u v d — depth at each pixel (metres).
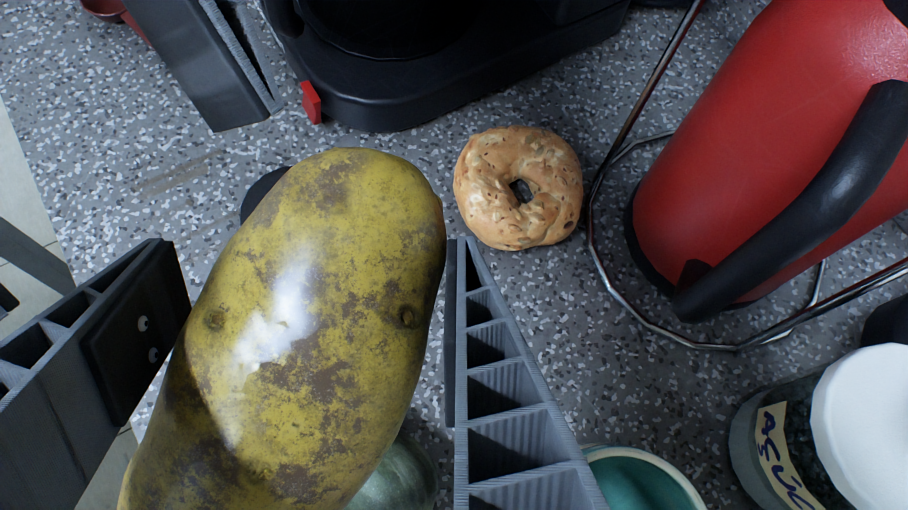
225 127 0.117
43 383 0.088
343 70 0.418
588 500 0.067
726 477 0.370
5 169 1.390
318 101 0.415
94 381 0.100
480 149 0.415
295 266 0.106
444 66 0.424
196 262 0.404
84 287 0.107
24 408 0.084
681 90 0.480
